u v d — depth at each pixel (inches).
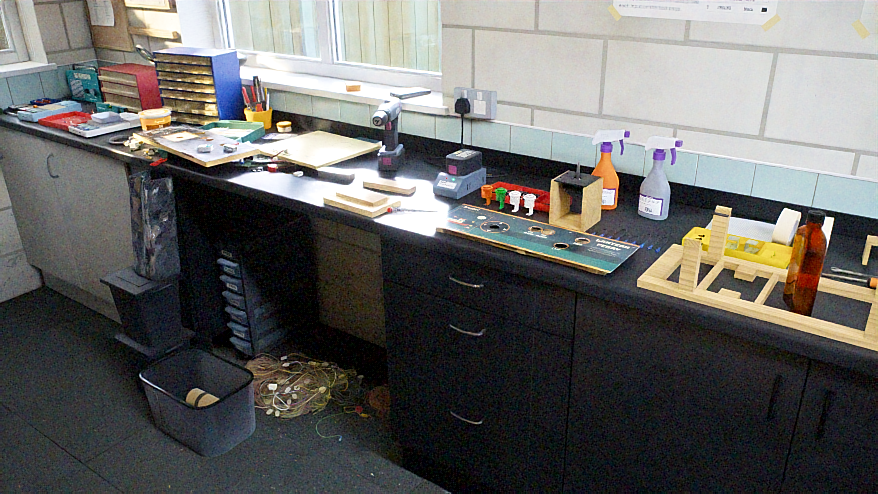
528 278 67.91
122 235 112.83
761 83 71.03
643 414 65.49
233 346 115.78
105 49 138.70
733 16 70.32
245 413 97.62
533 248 67.50
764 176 73.62
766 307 56.72
